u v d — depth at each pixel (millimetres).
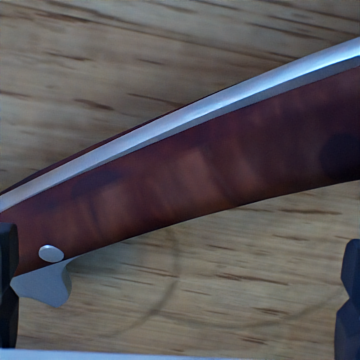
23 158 155
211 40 137
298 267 172
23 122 150
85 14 135
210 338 188
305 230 165
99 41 138
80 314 185
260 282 175
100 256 172
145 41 137
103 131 150
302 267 172
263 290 177
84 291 180
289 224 164
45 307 184
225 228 165
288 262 171
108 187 137
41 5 134
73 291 180
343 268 102
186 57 139
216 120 129
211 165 130
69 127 150
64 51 139
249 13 133
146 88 144
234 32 136
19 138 152
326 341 187
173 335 188
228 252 170
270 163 127
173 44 138
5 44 139
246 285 176
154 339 189
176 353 193
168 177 133
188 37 137
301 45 137
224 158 129
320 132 123
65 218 141
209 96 130
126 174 135
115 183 136
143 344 191
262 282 175
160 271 174
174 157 131
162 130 132
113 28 136
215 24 135
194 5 133
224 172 130
